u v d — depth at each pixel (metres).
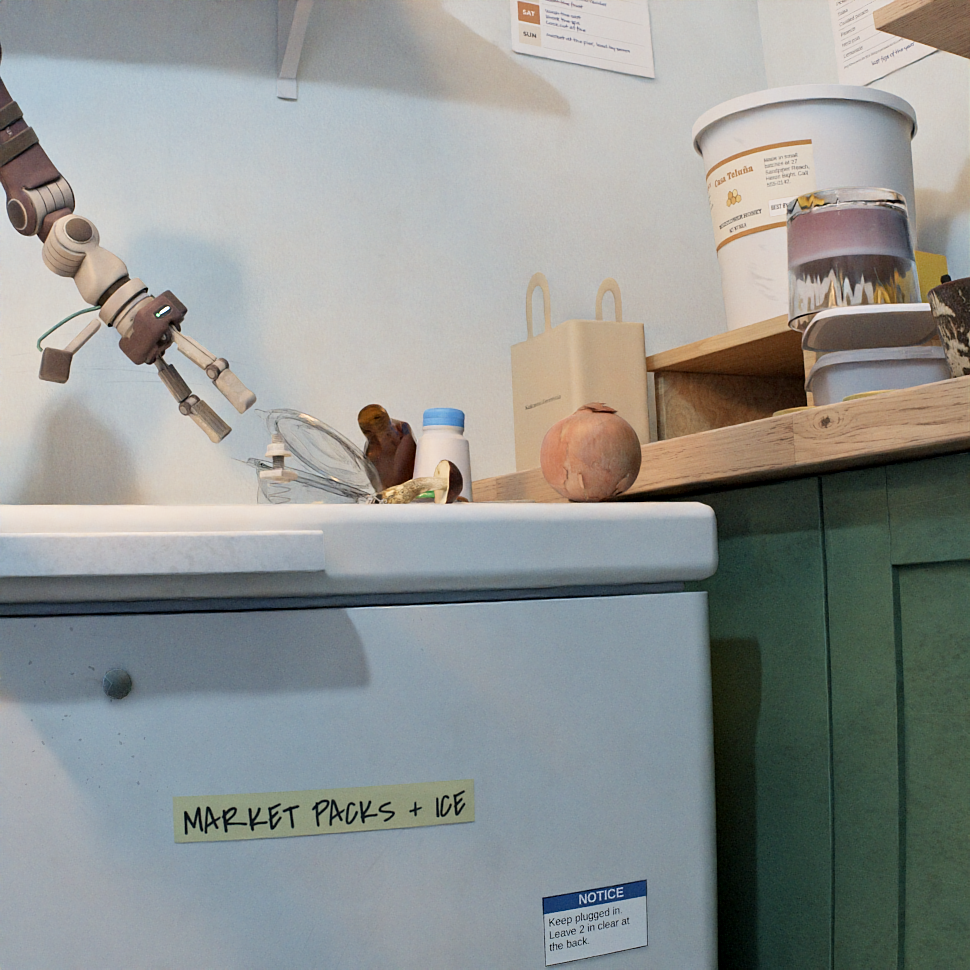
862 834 0.922
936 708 0.872
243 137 1.448
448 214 1.557
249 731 0.784
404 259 1.525
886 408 0.856
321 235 1.481
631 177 1.685
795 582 0.999
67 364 1.008
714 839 0.936
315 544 0.775
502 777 0.858
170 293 1.075
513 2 1.628
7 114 1.012
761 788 1.030
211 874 0.763
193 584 0.775
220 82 1.441
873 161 1.334
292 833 0.789
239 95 1.450
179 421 1.386
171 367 1.076
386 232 1.518
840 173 1.326
